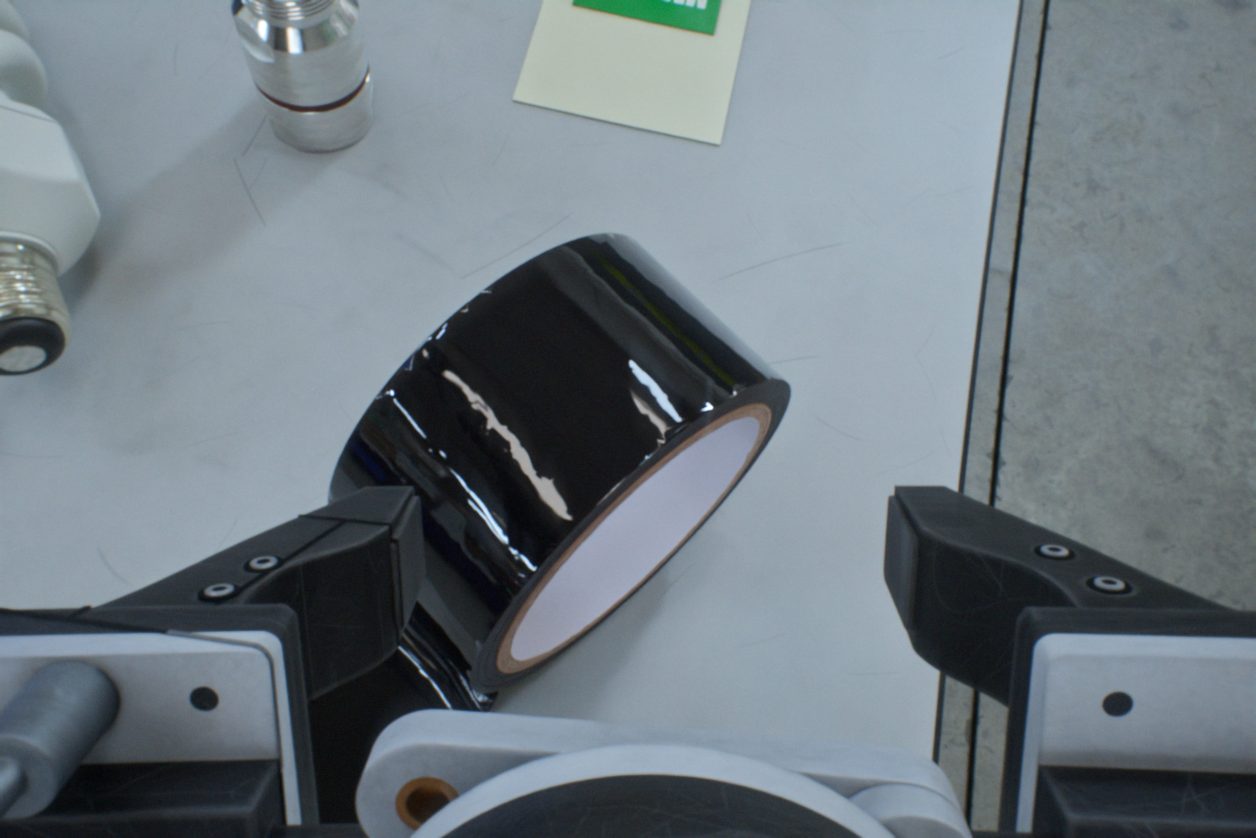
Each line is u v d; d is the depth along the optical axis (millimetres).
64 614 129
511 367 222
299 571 165
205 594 153
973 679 172
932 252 364
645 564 295
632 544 297
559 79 383
